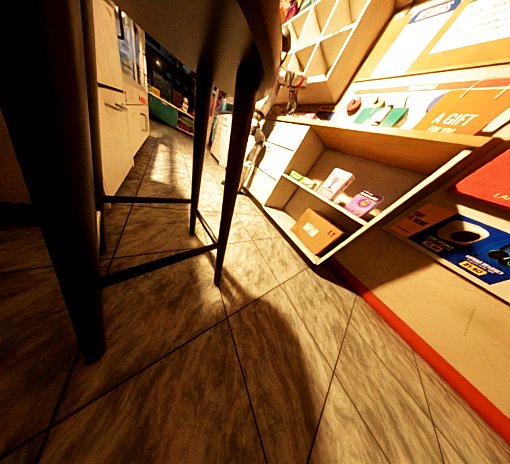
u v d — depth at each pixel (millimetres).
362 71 876
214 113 3768
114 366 240
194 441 218
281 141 1030
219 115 2258
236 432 243
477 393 536
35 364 209
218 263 373
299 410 304
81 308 157
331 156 1029
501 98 423
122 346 262
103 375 228
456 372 576
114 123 444
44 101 72
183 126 3349
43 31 63
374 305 805
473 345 547
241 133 175
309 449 266
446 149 436
